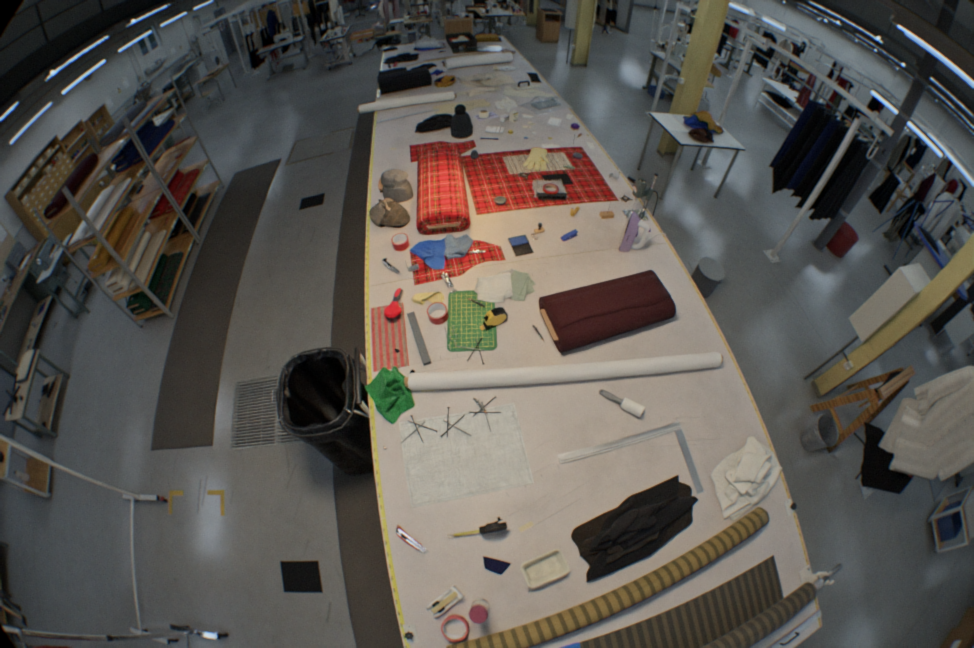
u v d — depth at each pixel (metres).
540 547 1.301
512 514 1.372
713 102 5.743
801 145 2.821
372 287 1.953
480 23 8.196
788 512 1.298
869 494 2.006
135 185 3.854
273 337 2.813
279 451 2.316
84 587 1.329
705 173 4.201
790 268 3.358
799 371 2.687
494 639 1.040
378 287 1.953
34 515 1.473
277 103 5.518
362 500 2.176
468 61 3.674
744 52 2.850
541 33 6.949
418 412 1.594
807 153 2.765
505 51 4.066
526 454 1.503
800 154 2.794
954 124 4.425
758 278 3.248
